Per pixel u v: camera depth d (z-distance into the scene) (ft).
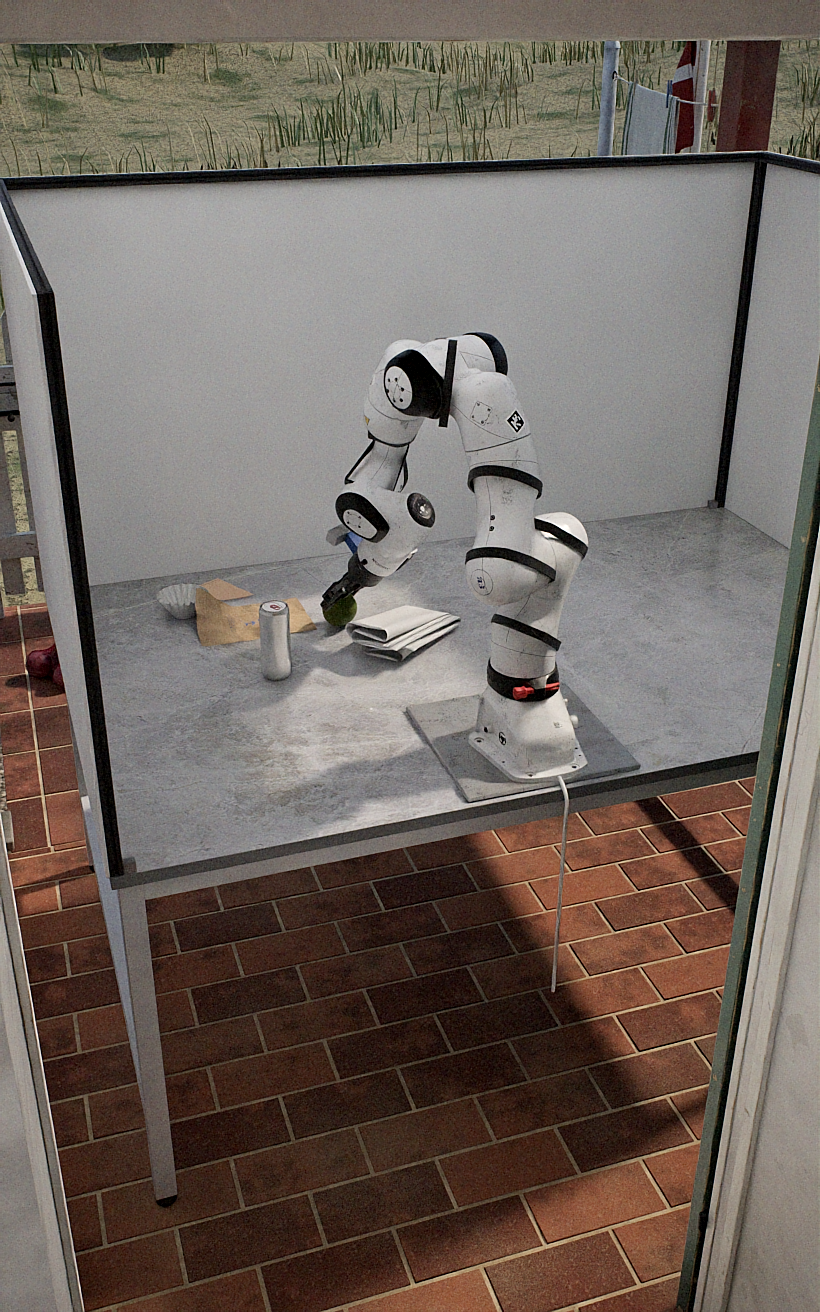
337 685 7.907
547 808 6.970
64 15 2.313
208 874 6.412
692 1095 8.076
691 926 9.533
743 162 9.450
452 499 9.861
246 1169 7.550
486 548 6.534
